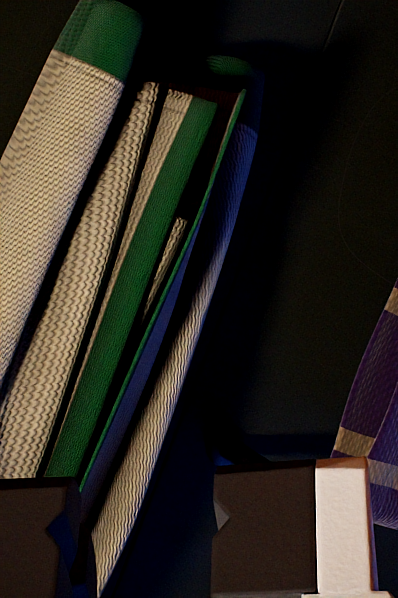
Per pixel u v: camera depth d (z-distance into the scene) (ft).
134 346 4.659
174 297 4.522
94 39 4.234
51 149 4.231
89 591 0.574
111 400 4.663
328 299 5.416
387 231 5.472
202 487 5.349
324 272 5.375
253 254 5.200
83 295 4.343
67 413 4.424
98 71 4.213
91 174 4.368
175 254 4.621
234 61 4.726
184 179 4.318
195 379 5.221
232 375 5.288
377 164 5.370
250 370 5.322
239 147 4.688
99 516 4.597
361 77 5.237
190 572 5.420
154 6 4.763
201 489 5.349
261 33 4.987
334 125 5.232
